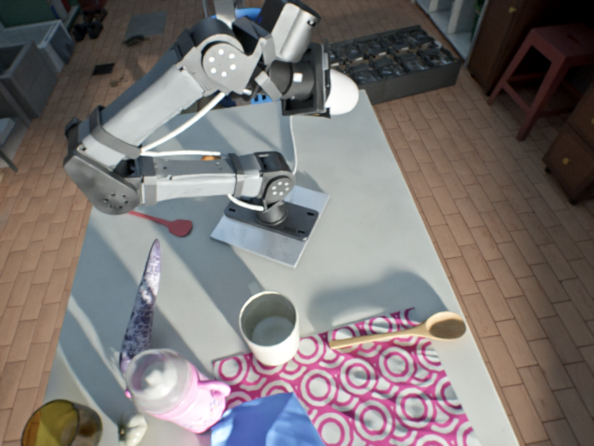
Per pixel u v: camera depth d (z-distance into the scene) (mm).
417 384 541
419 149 1913
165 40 2842
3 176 2016
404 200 754
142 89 443
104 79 2557
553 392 1185
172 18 3074
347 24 2792
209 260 699
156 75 440
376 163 823
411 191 1745
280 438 507
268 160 634
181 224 752
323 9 2976
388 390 539
